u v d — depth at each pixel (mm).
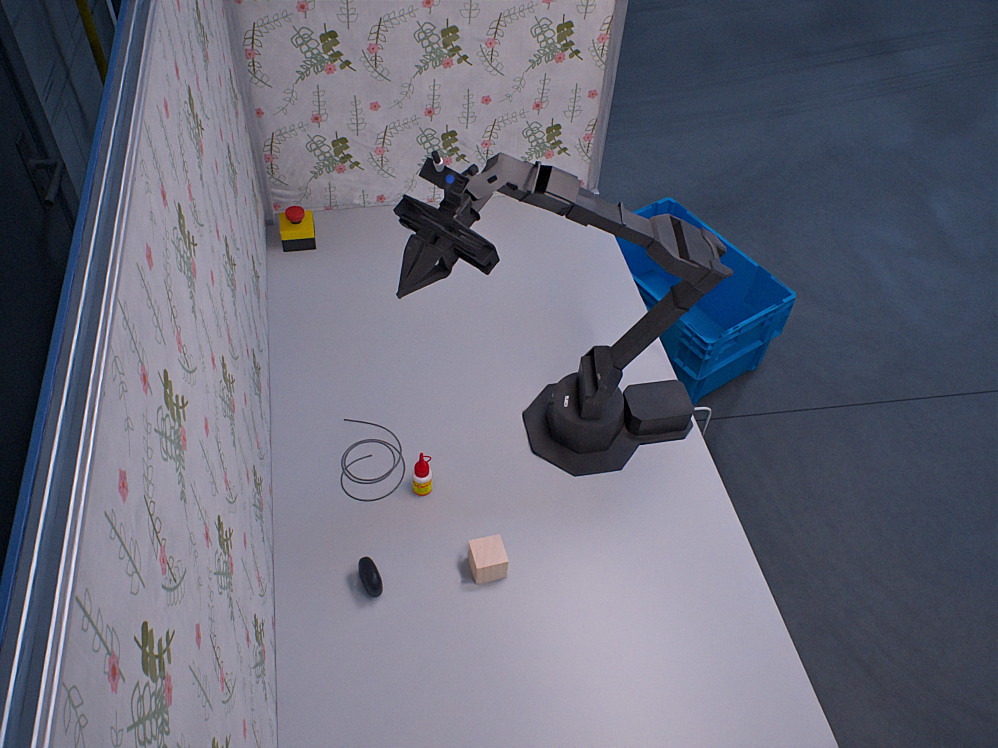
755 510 2365
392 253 1807
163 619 623
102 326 486
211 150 1146
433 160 991
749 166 3487
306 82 1660
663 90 3852
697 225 2737
